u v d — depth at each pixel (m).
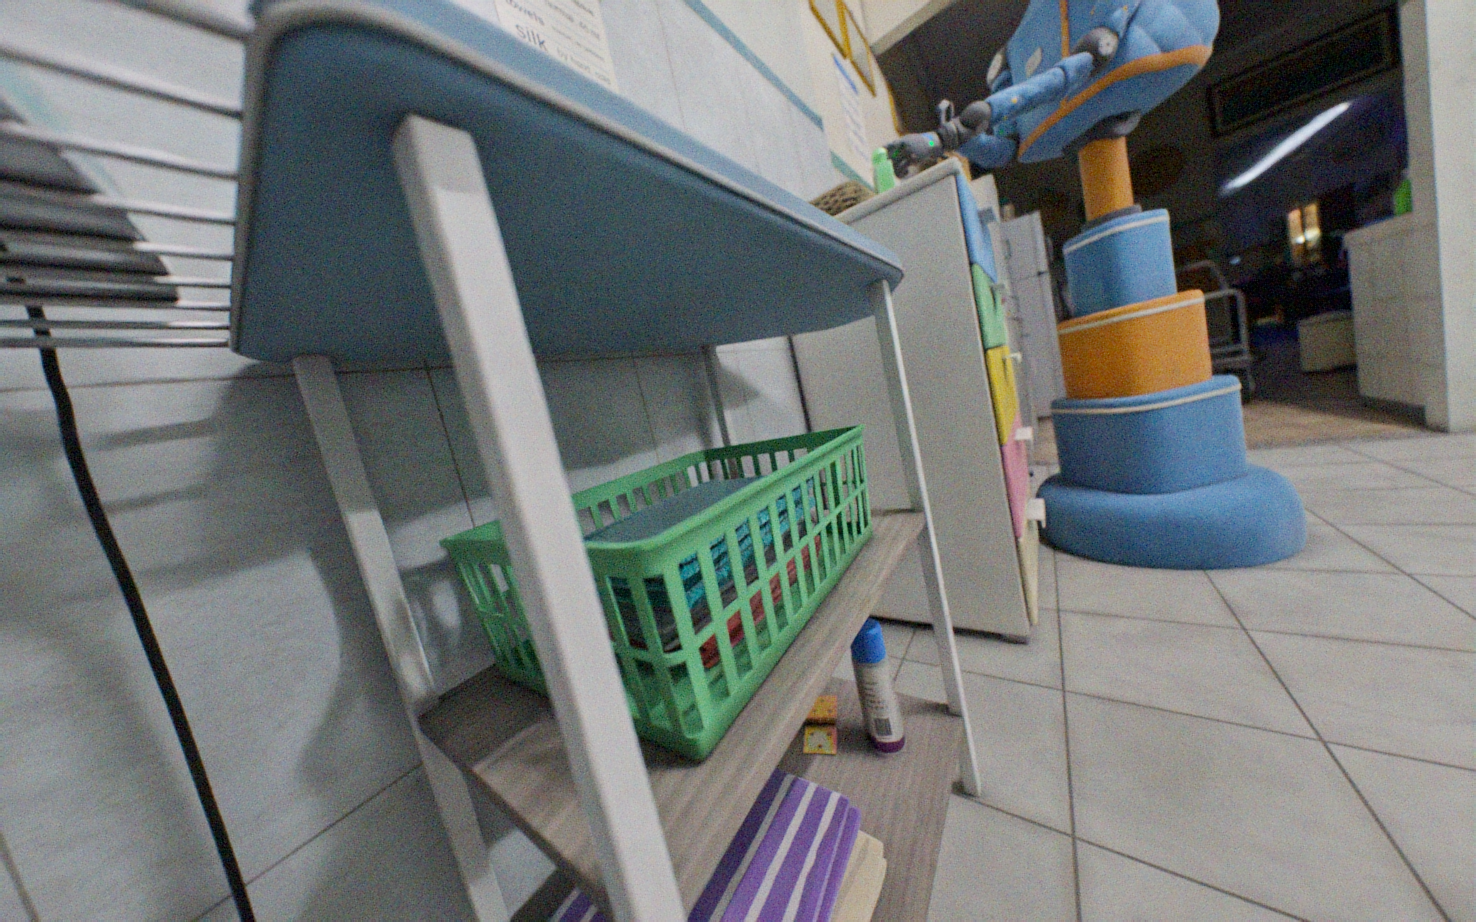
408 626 0.377
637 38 0.798
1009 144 1.292
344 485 0.355
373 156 0.157
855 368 1.033
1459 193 1.376
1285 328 5.777
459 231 0.148
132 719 0.295
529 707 0.351
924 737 0.609
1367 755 0.581
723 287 0.432
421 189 0.144
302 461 0.377
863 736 0.635
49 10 0.303
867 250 0.448
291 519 0.367
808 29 1.574
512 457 0.153
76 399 0.293
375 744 0.392
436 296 0.155
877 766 0.581
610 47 0.739
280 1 0.114
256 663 0.342
